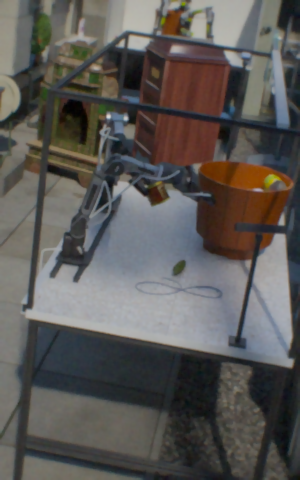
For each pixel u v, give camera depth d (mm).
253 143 8537
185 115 2535
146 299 3039
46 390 3743
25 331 4218
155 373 4015
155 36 4000
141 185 3463
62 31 9321
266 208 3379
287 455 3545
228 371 4137
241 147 8323
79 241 3201
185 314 2970
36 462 3259
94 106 6306
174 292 3120
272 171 3642
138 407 3720
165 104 6299
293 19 9506
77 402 3689
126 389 3845
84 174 6412
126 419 3620
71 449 3022
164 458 3404
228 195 3353
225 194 3357
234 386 4011
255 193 3329
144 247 3504
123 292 3067
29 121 8089
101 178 3110
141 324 2851
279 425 3751
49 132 2606
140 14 8779
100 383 3861
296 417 3435
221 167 3672
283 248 3725
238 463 3443
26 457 3279
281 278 3401
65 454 3332
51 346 4124
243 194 3332
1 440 3358
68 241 3204
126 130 8297
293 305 3843
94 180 3118
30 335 2882
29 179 6455
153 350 4222
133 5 8757
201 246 3607
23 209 5828
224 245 3454
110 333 2825
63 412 3602
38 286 3020
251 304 3126
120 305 2964
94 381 3879
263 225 2655
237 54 8588
